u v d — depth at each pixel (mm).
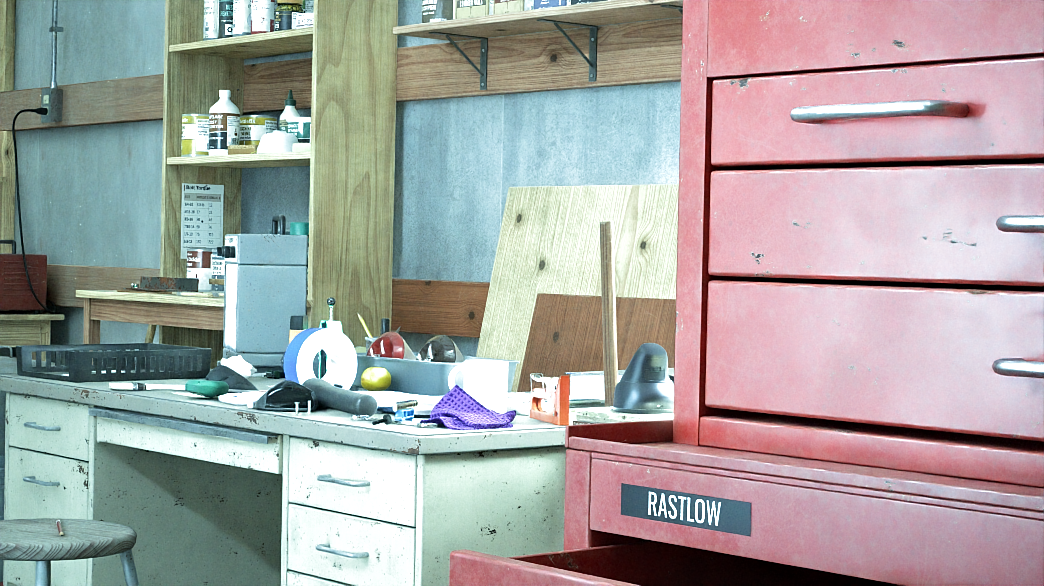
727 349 1270
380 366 3975
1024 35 1093
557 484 3262
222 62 5598
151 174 6131
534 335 4560
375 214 5055
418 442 3046
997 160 1222
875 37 1175
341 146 4977
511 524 3197
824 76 1208
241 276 4344
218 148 5327
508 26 4553
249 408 3468
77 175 6505
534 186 4728
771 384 1241
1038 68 1089
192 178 5544
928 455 1144
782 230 1234
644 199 4411
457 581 1150
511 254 4719
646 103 4433
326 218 4953
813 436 1211
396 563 3124
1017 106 1099
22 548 3248
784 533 1111
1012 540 992
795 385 1225
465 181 4931
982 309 1117
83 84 6393
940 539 1027
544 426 3240
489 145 4860
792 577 1350
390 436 3101
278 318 4370
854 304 1189
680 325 1300
